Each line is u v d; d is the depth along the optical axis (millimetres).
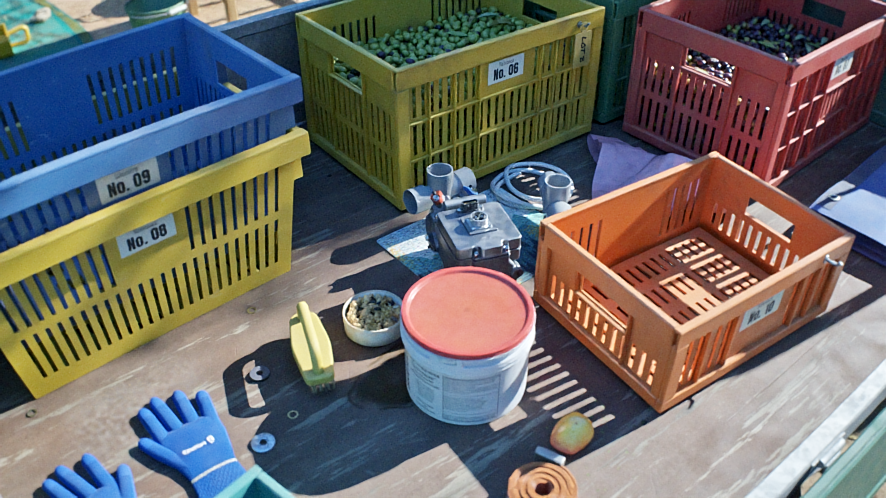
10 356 1053
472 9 1875
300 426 1096
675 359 1025
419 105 1398
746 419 1094
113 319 1261
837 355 1190
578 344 1221
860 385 1137
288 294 1321
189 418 1090
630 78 1657
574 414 1085
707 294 1287
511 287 1115
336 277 1356
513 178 1602
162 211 1083
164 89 1371
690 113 1583
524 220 1481
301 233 1458
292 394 1144
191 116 1043
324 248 1422
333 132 1606
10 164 1237
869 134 1757
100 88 1292
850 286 1322
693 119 1583
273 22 1553
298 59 1640
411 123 1405
